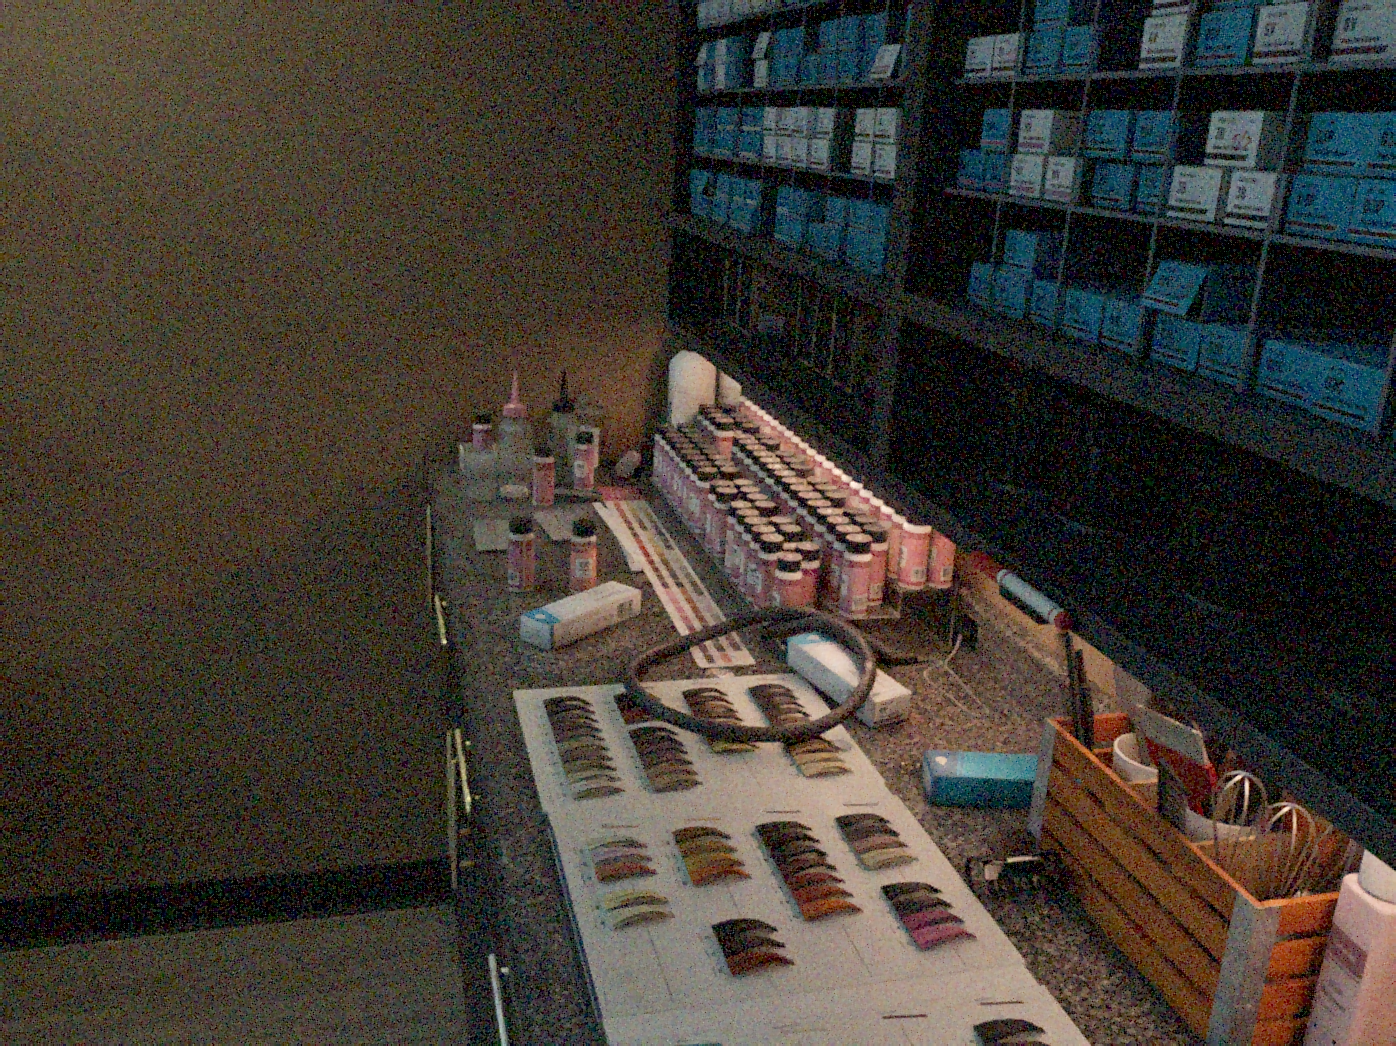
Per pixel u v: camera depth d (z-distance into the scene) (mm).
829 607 1650
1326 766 649
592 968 917
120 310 2013
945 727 1332
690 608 1619
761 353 1744
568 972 918
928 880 1049
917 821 1147
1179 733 918
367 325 2117
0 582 2098
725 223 1750
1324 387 671
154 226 1986
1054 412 1077
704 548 1853
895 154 1195
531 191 2116
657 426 2110
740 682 1406
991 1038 859
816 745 1252
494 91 2051
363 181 2044
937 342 1145
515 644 1481
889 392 1157
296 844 2386
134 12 1887
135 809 2283
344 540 2224
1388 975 798
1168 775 873
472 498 2031
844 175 1324
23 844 2251
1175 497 1134
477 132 2065
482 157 2079
